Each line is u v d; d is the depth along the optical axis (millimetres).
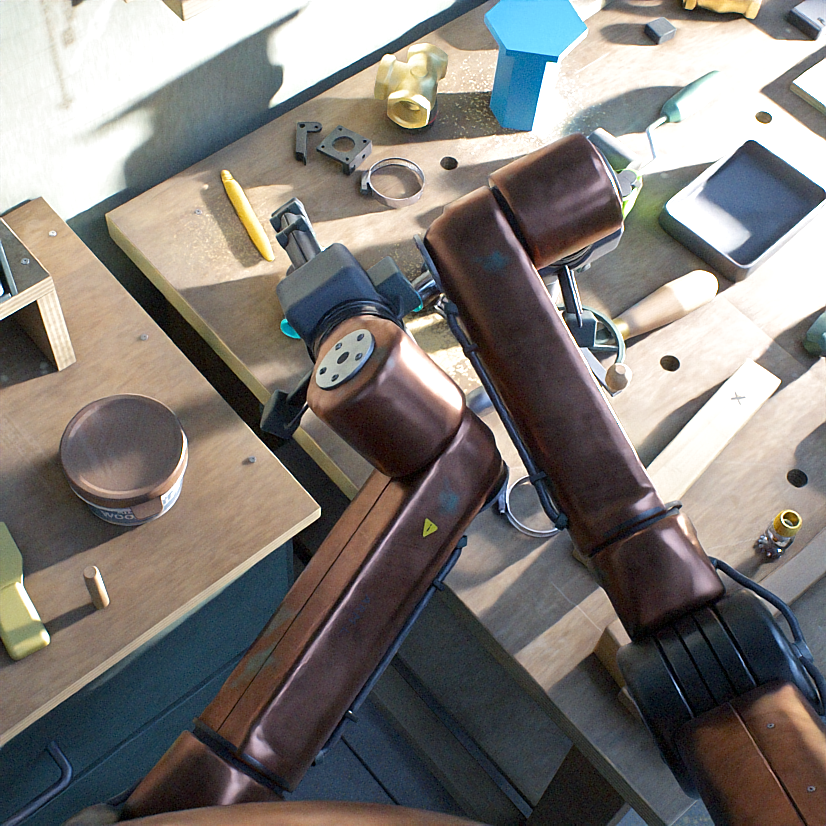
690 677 736
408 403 766
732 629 744
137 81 1194
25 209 1197
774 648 729
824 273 1285
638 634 783
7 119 1116
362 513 810
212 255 1246
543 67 1279
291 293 871
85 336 1128
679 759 731
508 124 1353
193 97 1264
